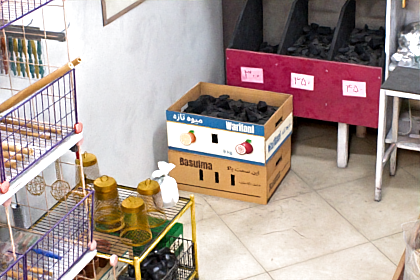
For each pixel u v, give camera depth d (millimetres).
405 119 3908
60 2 2904
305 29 3888
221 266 3196
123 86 3401
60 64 2965
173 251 3214
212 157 3578
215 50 4185
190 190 3693
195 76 4016
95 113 3234
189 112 3685
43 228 2841
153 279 2960
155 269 2962
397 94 3319
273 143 3541
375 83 3548
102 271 2943
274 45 4131
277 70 3711
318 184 3706
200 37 4002
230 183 3598
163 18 3629
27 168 2190
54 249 2577
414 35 3589
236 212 3532
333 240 3317
